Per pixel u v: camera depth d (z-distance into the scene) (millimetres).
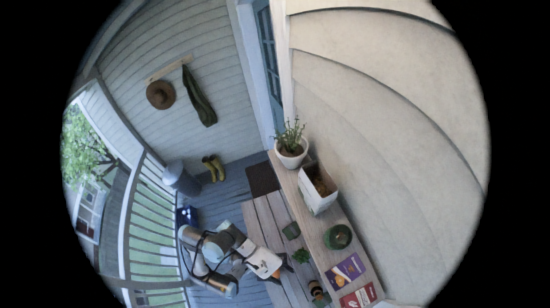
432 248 80
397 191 174
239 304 861
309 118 435
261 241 691
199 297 868
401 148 148
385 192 203
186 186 1617
